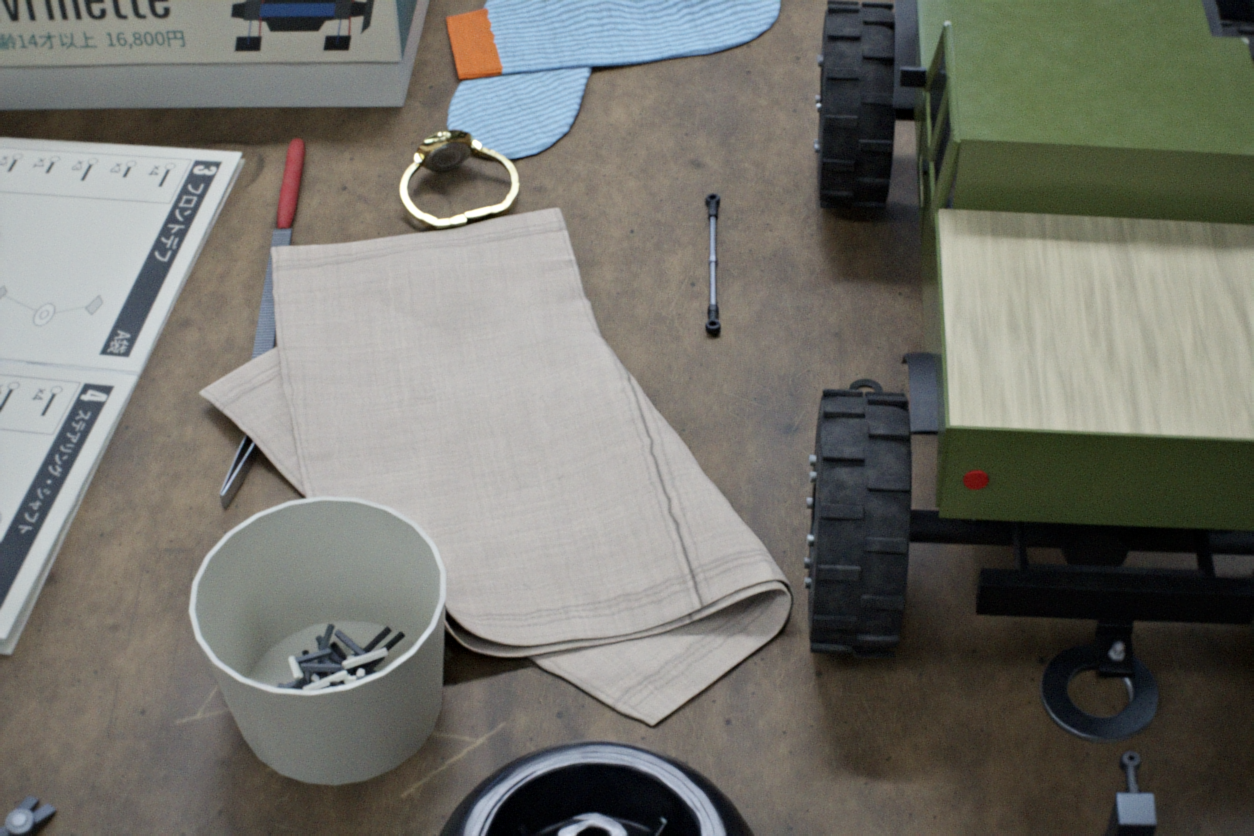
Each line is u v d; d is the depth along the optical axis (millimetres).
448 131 1055
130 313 996
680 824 694
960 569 862
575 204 1058
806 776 783
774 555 871
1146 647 826
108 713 812
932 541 803
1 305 1004
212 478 913
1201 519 731
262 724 758
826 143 984
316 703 736
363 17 1084
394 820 772
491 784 692
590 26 1167
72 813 774
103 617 851
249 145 1106
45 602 858
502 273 1008
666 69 1151
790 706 809
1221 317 752
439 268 1006
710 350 970
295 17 1086
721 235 1036
